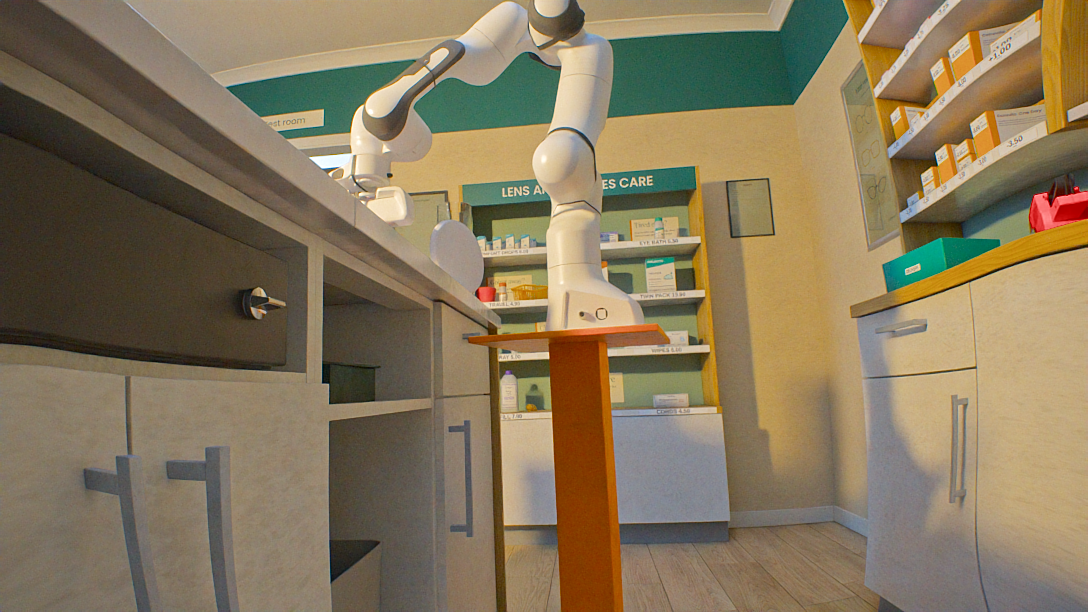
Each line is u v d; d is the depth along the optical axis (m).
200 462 0.365
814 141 2.837
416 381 1.113
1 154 0.236
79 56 0.262
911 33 1.554
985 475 0.933
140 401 0.346
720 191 3.055
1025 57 1.024
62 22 0.239
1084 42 0.938
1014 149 1.001
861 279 2.439
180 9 2.656
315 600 0.562
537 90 3.240
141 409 0.346
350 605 0.825
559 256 1.132
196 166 0.445
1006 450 0.873
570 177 1.089
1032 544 0.837
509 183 2.902
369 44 3.296
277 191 0.515
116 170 0.386
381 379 1.121
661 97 3.157
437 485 1.103
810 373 2.887
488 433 1.611
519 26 1.206
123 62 0.277
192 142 0.403
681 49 3.181
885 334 1.436
